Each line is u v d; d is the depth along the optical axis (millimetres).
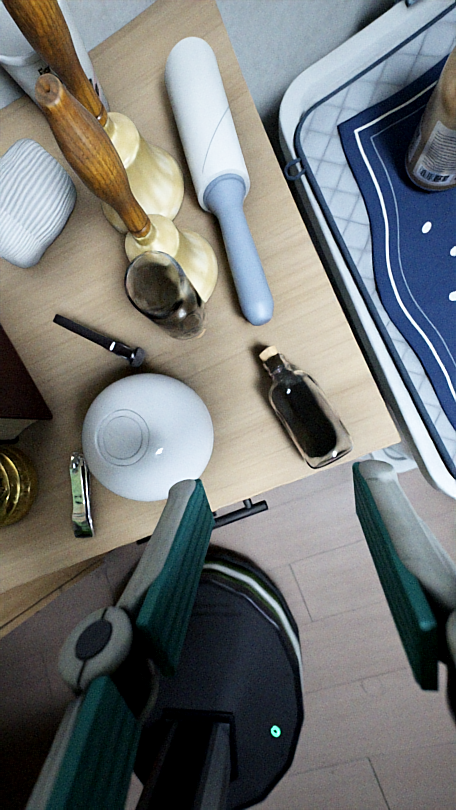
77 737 67
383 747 1008
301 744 1049
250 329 293
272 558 1083
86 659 79
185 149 276
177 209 307
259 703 823
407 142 332
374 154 337
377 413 271
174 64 268
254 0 358
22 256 303
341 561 1044
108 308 319
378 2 409
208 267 292
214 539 1121
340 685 1033
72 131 160
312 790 1040
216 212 275
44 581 884
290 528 1076
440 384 316
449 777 978
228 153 259
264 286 260
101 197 195
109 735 73
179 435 220
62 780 63
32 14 188
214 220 303
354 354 276
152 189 288
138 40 322
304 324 284
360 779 1017
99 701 72
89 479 313
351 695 1027
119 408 217
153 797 688
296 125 360
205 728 813
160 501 302
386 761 1006
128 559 1175
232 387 294
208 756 750
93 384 319
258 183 297
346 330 278
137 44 322
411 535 88
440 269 322
